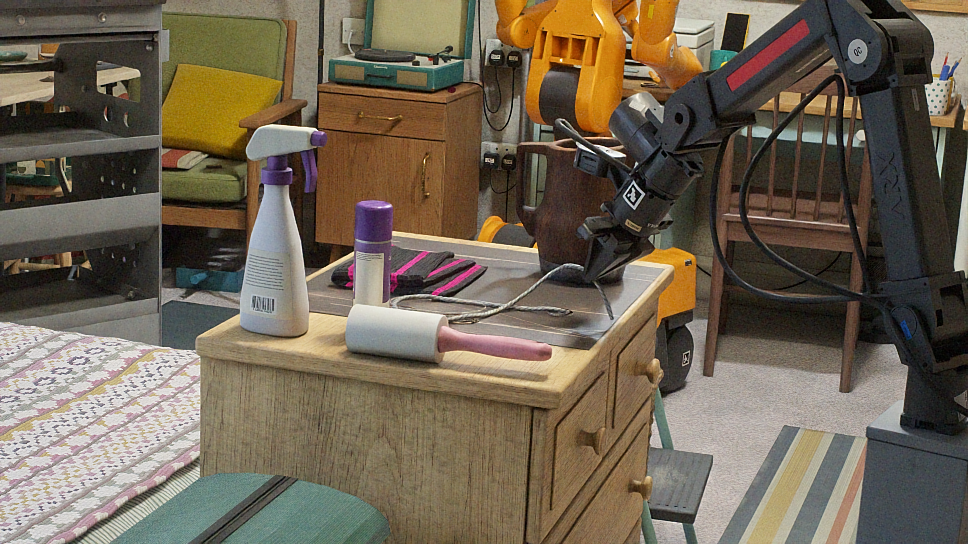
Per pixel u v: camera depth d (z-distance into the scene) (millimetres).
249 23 5318
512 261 2182
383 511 1770
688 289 4200
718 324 4863
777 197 4622
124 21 3302
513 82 5257
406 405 1733
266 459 1801
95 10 3251
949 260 1564
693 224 5232
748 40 5049
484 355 1763
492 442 1712
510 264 2165
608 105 4042
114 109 3549
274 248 1773
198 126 5061
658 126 1793
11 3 3097
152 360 2391
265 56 5291
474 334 1718
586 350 1801
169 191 4855
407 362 1725
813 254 5134
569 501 1835
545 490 1718
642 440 2205
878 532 1582
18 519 1838
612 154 1870
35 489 1927
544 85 4047
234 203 4941
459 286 2017
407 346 1710
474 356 1758
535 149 2090
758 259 5192
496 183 5407
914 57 1552
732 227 4383
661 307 4118
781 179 5113
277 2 5505
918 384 1556
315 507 1648
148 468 2006
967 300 1566
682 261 4171
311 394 1766
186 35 5317
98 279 3676
